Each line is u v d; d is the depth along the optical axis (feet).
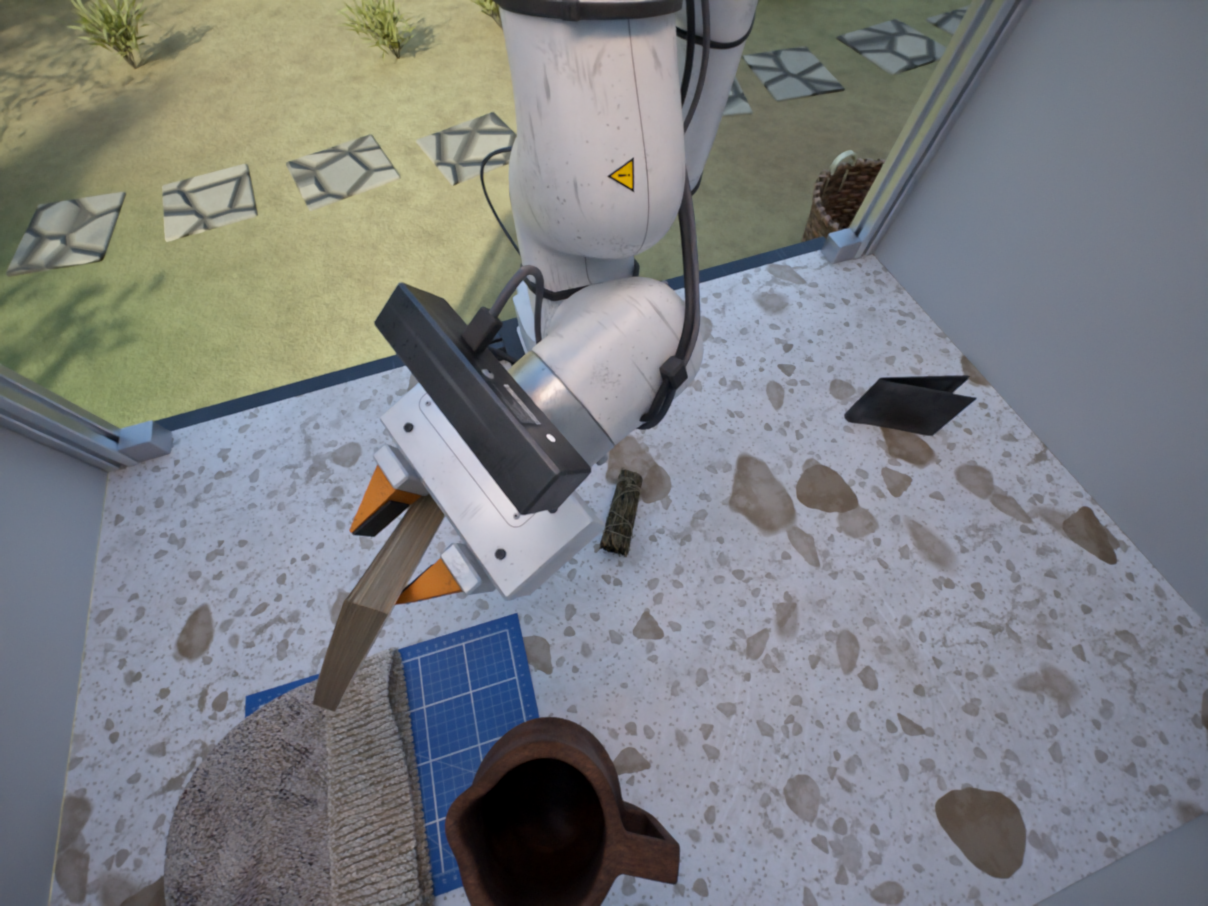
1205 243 1.450
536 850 1.418
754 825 1.485
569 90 0.653
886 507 1.957
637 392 0.848
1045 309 1.914
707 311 2.464
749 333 2.392
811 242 2.701
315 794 1.445
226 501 2.020
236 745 1.488
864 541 1.893
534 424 0.649
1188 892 1.235
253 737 1.498
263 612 1.807
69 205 7.216
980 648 1.707
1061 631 1.728
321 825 1.413
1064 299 1.842
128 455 2.052
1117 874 1.380
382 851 1.397
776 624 1.756
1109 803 1.495
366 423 2.187
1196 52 1.356
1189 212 1.462
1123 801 1.497
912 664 1.687
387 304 0.729
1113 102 1.547
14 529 1.654
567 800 1.490
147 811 1.529
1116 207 1.618
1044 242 1.848
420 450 0.920
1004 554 1.860
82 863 1.471
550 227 0.796
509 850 1.368
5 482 1.673
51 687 1.613
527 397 0.713
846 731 1.597
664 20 0.656
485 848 1.163
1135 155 1.536
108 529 1.971
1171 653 1.689
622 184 0.691
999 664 1.682
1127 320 1.681
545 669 1.700
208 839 1.383
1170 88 1.422
